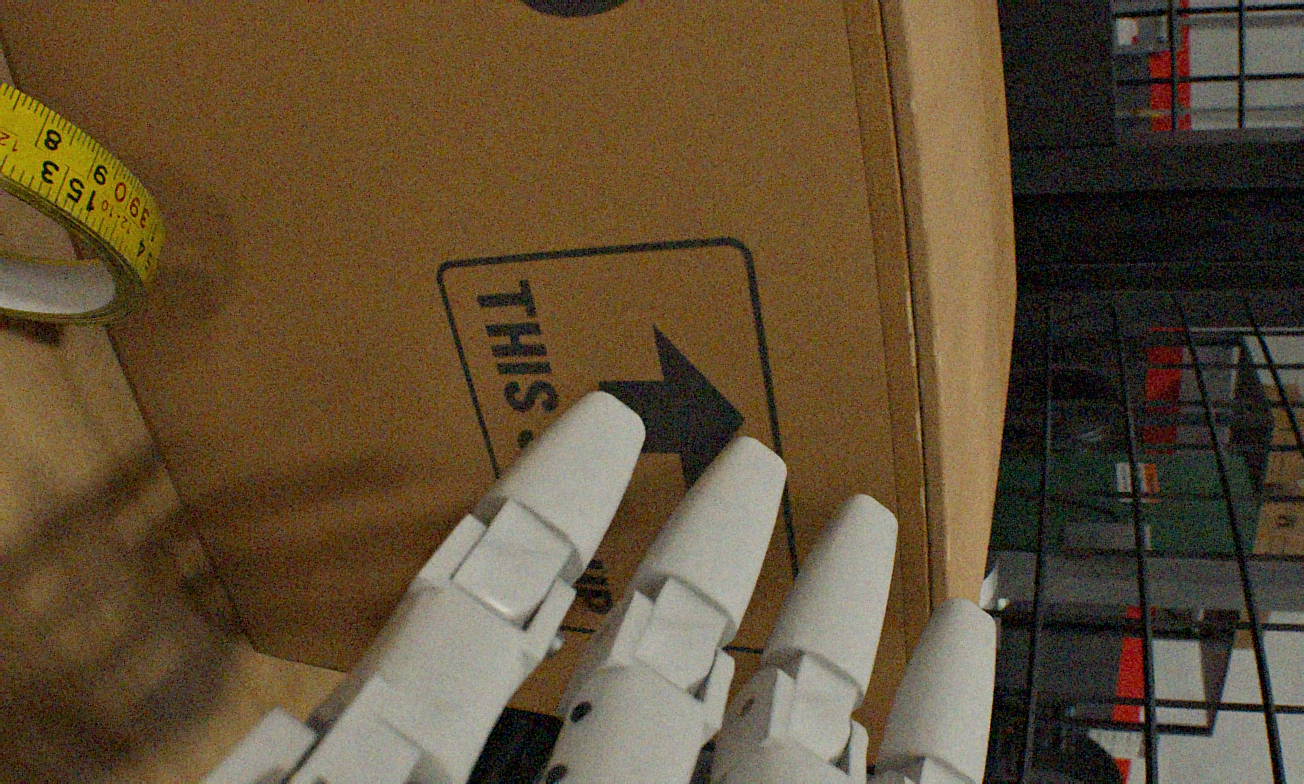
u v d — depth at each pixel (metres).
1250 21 2.904
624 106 0.133
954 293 0.152
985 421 0.217
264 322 0.186
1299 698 4.344
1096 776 4.891
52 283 0.168
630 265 0.146
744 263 0.138
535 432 0.171
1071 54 0.523
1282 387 0.501
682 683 0.097
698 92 0.128
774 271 0.137
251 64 0.156
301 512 0.213
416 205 0.157
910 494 0.147
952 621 0.125
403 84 0.146
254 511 0.221
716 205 0.135
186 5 0.155
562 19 0.130
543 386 0.165
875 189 0.125
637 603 0.100
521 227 0.151
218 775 0.051
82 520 0.207
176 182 0.177
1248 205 0.591
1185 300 0.616
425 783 0.068
